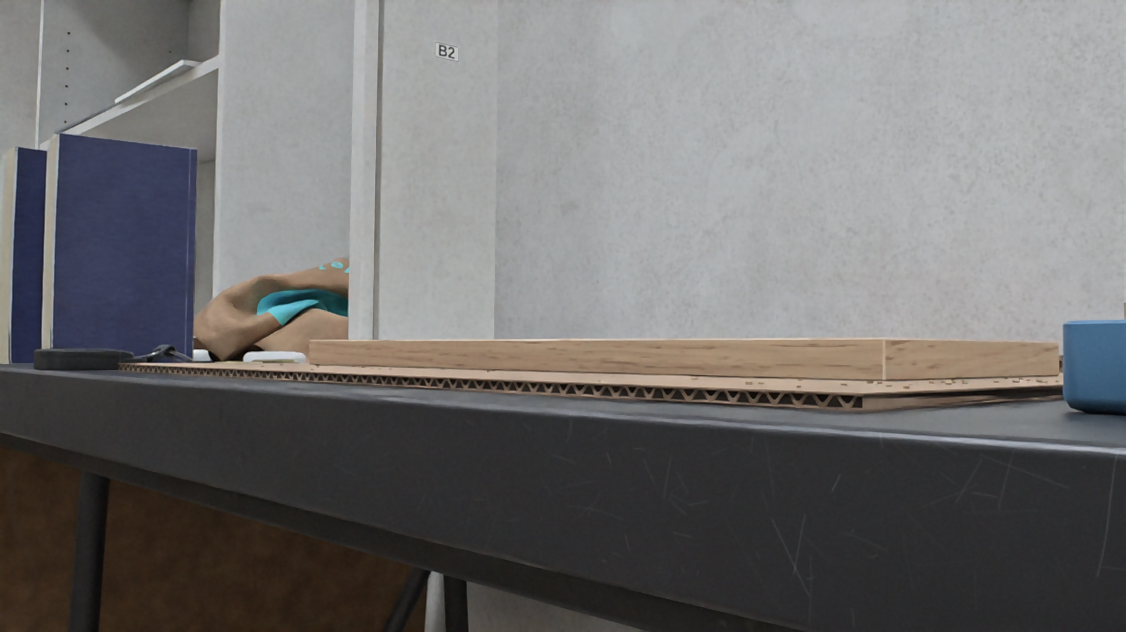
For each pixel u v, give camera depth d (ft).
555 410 0.964
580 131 4.125
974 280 2.898
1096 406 0.888
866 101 3.174
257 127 4.246
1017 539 0.638
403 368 1.931
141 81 6.503
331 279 3.294
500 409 1.022
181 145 5.857
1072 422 0.785
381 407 1.177
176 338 2.843
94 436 1.895
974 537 0.659
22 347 2.856
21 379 2.269
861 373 1.306
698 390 1.053
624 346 1.606
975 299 2.894
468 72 2.489
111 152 2.754
